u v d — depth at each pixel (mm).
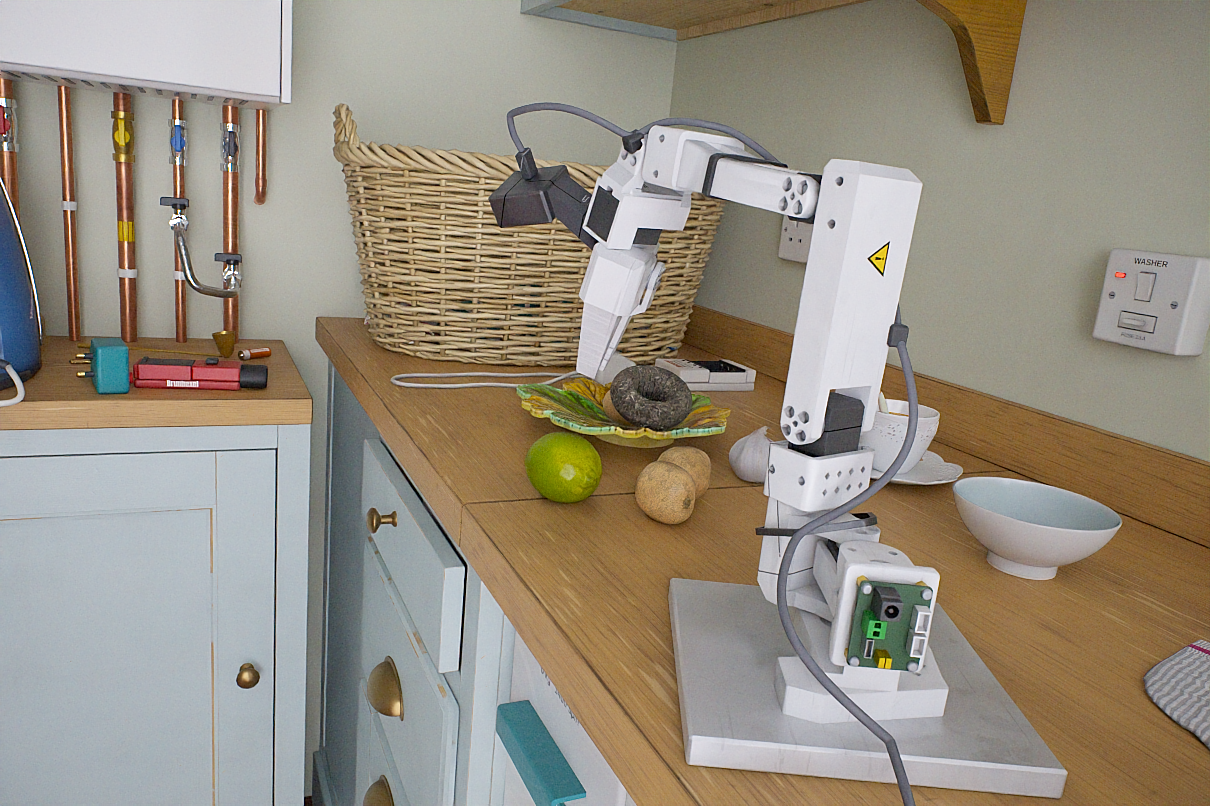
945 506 820
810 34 1290
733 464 826
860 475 485
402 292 1207
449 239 1162
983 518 652
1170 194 822
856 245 438
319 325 1443
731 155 502
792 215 458
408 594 894
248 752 1233
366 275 1276
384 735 1083
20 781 1127
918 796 403
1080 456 885
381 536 1015
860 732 421
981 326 1019
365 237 1219
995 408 977
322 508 1579
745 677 459
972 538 743
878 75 1165
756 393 1228
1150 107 838
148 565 1126
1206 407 796
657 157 533
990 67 956
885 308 467
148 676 1160
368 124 1452
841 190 433
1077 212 908
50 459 1041
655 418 864
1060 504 717
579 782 629
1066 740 460
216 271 1412
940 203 1072
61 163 1251
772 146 1376
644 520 709
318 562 1601
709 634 501
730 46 1478
